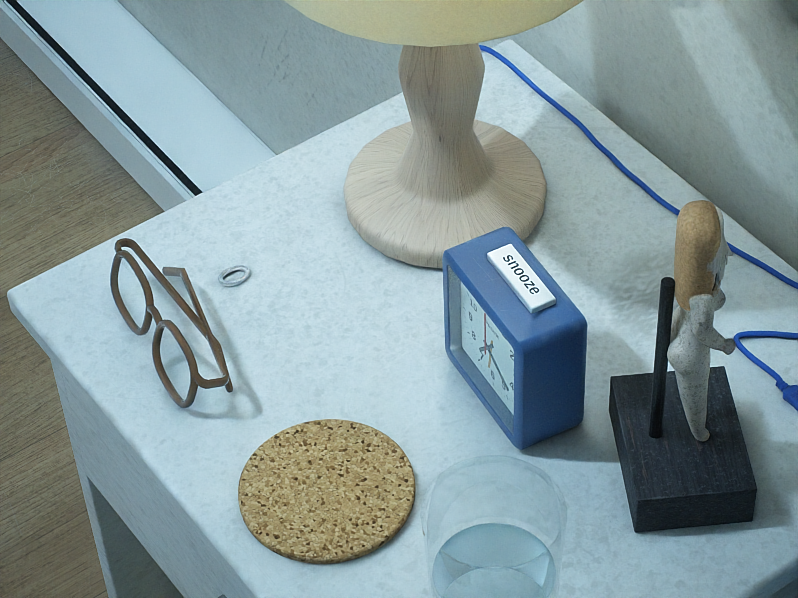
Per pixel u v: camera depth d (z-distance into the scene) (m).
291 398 1.191
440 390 1.191
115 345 1.225
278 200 1.307
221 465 1.158
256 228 1.290
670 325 1.057
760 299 1.232
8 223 2.137
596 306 1.233
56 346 1.226
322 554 1.105
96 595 1.804
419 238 1.252
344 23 1.081
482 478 1.144
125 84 2.023
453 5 1.059
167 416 1.184
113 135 2.087
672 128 1.325
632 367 1.198
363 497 1.131
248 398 1.192
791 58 1.183
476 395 1.182
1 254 2.106
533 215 1.268
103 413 1.193
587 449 1.156
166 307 1.245
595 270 1.254
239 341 1.223
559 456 1.153
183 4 1.946
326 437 1.161
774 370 1.192
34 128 2.240
